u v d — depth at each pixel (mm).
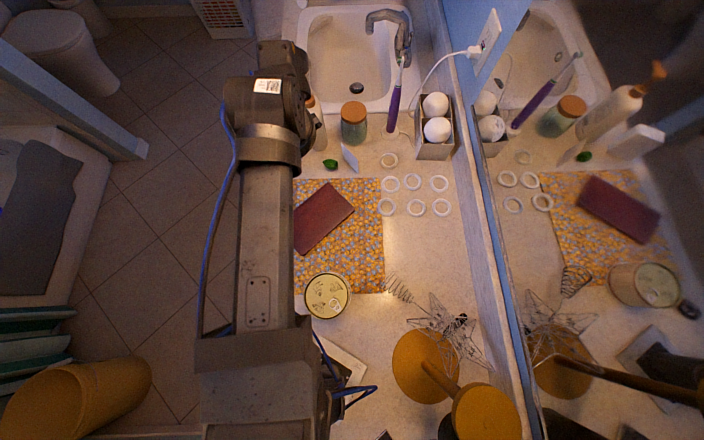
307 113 306
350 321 608
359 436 534
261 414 178
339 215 678
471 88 649
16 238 1190
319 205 687
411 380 564
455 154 717
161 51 2083
